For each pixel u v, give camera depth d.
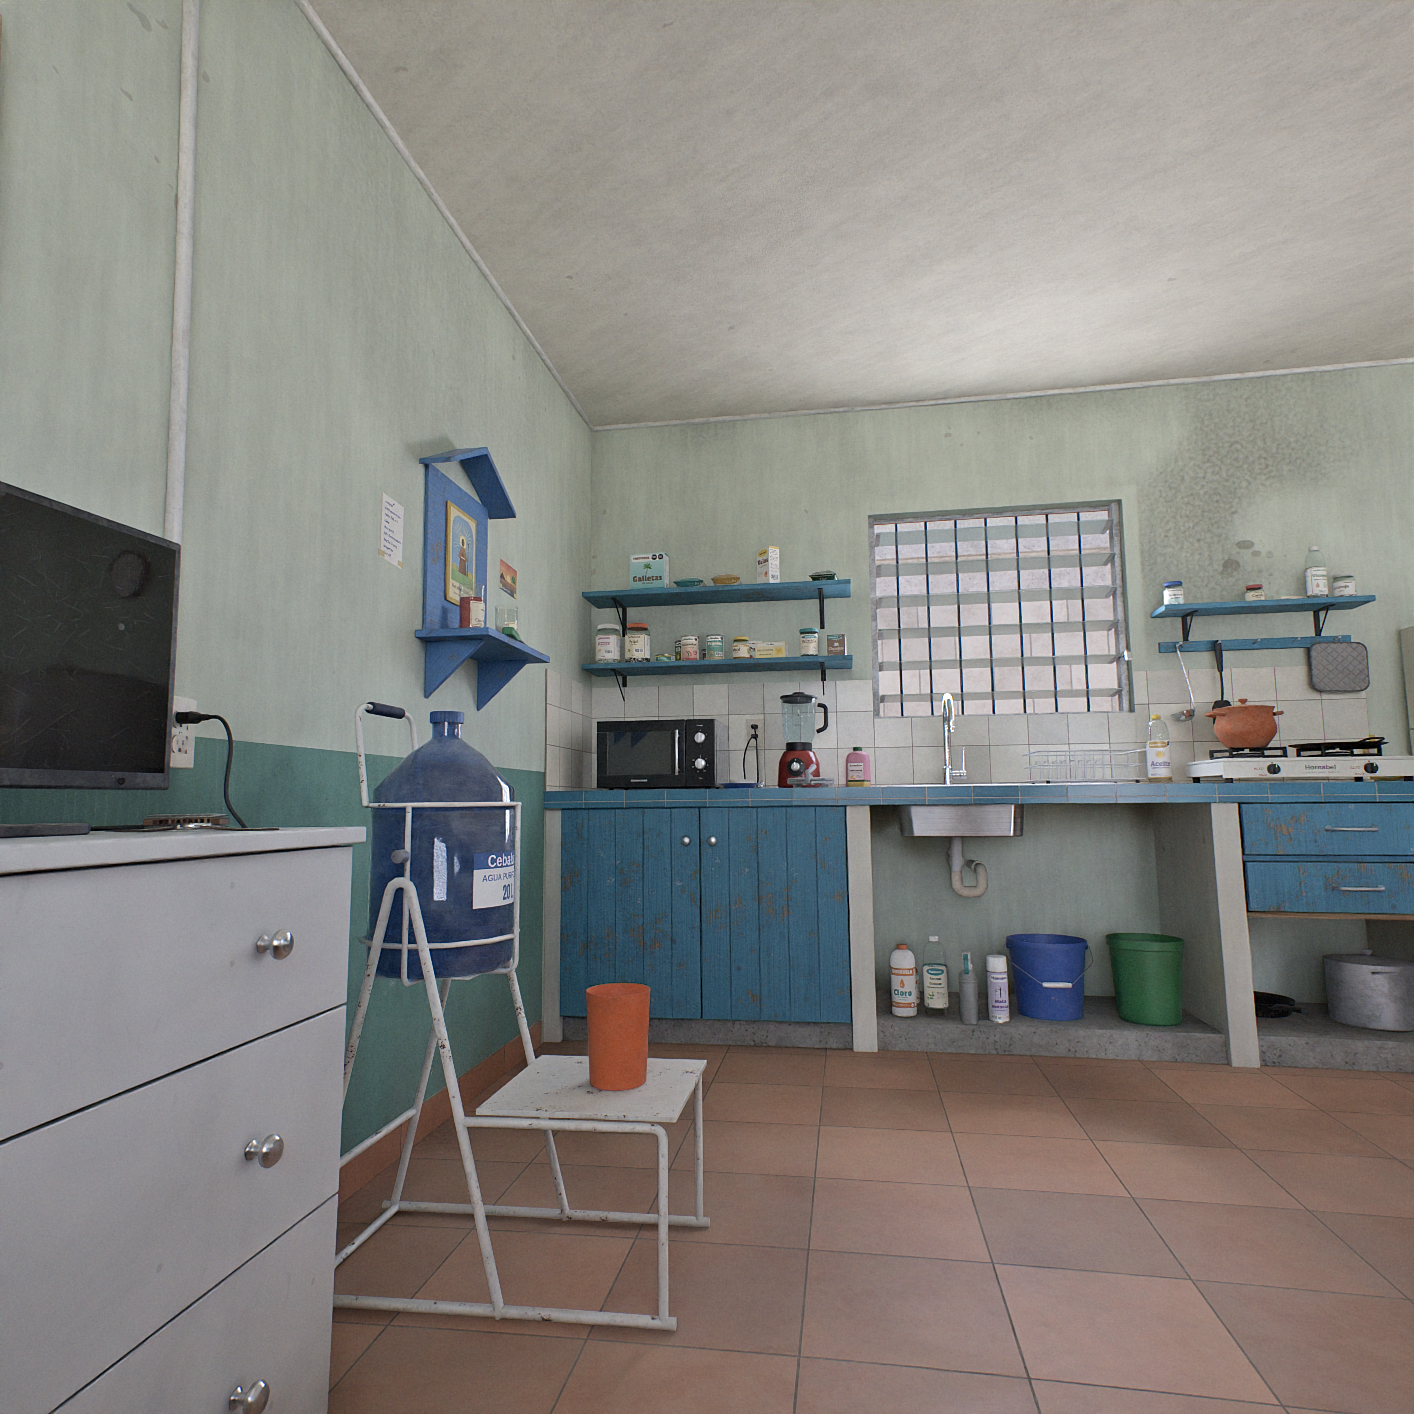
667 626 3.915
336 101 2.068
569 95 2.188
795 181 2.489
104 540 1.136
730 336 3.290
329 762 1.945
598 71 2.120
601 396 3.756
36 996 0.770
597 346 3.352
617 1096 1.607
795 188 2.516
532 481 3.270
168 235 1.537
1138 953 3.050
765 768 3.778
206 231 1.628
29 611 1.039
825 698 3.770
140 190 1.481
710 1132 2.324
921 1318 1.493
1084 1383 1.334
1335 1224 1.832
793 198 2.557
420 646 2.373
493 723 2.845
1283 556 3.563
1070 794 3.013
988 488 3.765
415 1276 1.644
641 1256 1.699
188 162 1.565
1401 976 2.987
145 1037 0.883
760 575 3.709
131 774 1.162
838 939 3.086
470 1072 2.597
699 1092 1.826
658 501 3.981
